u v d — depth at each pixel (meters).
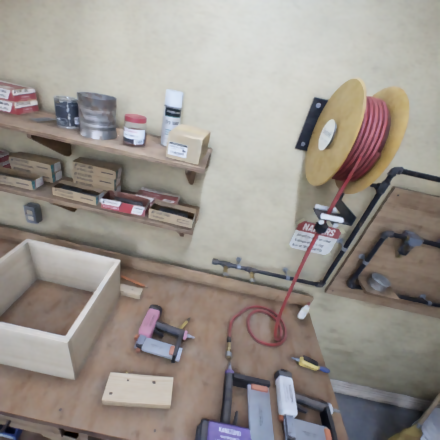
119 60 0.900
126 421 0.799
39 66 0.940
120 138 0.899
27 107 0.933
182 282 1.371
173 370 0.962
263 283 1.395
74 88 0.967
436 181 0.931
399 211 1.063
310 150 0.911
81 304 1.126
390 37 0.785
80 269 1.120
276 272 1.343
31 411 0.773
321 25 0.788
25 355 0.811
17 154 1.081
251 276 1.210
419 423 1.476
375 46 0.800
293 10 0.776
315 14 0.775
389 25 0.770
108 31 0.857
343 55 0.821
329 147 0.755
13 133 1.093
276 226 1.193
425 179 1.001
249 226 1.210
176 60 0.881
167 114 0.856
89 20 0.847
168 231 1.279
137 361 0.964
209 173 1.091
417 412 1.857
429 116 0.886
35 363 0.833
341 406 1.785
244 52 0.847
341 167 0.714
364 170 0.710
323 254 1.244
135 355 0.982
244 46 0.838
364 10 0.759
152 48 0.869
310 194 1.089
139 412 0.826
